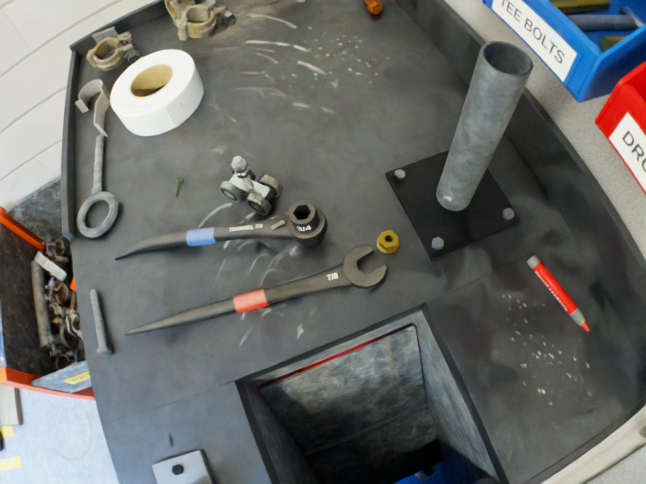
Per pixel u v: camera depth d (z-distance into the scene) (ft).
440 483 3.784
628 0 0.791
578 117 1.372
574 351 1.448
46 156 3.232
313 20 2.266
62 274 3.685
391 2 2.311
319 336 1.541
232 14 2.235
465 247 1.646
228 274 1.659
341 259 1.656
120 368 1.524
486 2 0.758
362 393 2.044
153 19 2.441
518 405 1.390
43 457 3.966
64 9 2.094
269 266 1.662
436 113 1.924
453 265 1.619
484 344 1.489
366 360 1.894
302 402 1.935
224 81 2.098
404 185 1.743
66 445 4.051
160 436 1.414
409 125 1.901
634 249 1.287
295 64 2.112
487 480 1.530
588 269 1.573
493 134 1.193
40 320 3.365
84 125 2.074
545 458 1.300
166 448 1.395
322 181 1.804
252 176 1.750
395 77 2.032
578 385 1.394
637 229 1.270
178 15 2.176
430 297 1.574
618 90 0.534
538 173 1.723
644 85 0.546
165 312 1.609
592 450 1.281
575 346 1.455
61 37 2.295
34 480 3.819
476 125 1.180
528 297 1.547
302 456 2.151
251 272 1.656
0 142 2.737
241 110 2.001
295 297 1.584
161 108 1.832
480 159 1.322
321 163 1.842
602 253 1.472
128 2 2.371
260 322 1.574
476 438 1.535
